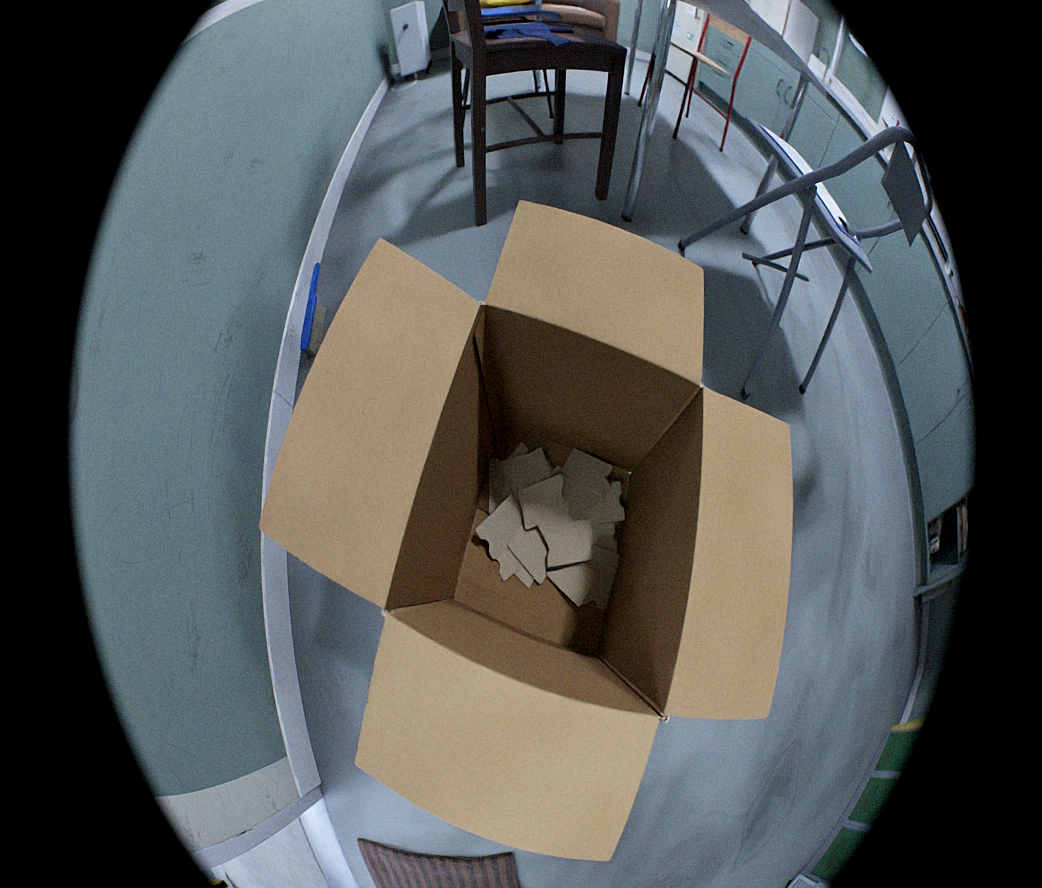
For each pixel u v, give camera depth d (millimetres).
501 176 907
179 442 243
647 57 1888
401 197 899
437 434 306
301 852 264
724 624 226
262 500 486
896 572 394
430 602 392
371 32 1018
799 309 765
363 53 975
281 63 330
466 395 373
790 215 1023
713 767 386
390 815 373
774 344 701
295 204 632
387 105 1346
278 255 574
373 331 278
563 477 553
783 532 238
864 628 387
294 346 668
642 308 332
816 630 441
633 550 454
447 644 251
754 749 378
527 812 186
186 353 260
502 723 218
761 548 240
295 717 393
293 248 651
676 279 335
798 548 517
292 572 528
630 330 328
